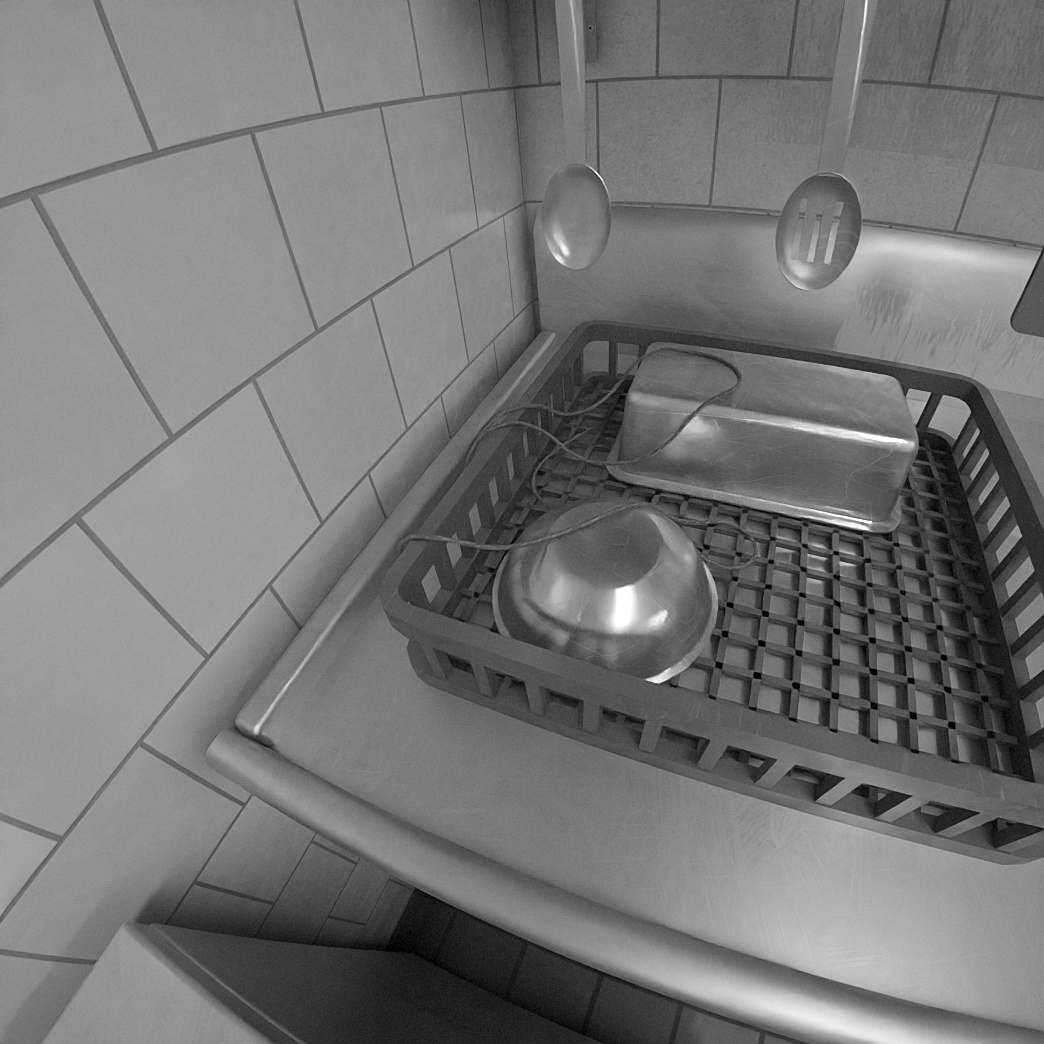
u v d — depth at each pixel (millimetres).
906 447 406
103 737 285
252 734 360
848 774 249
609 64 536
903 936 241
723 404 464
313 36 309
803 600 415
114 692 290
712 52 489
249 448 363
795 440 447
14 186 186
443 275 552
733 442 475
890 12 397
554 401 616
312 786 324
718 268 636
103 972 236
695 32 481
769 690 373
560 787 339
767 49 466
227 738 353
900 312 573
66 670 258
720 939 259
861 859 277
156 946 251
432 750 367
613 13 496
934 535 449
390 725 384
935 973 224
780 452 461
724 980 224
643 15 487
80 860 274
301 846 510
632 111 566
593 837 312
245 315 331
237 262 313
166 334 280
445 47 445
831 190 321
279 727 380
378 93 385
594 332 653
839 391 466
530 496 563
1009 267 487
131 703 302
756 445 467
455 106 488
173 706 335
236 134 283
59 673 254
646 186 624
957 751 304
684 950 237
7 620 224
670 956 236
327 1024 278
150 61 221
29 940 241
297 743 377
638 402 492
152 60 222
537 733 370
